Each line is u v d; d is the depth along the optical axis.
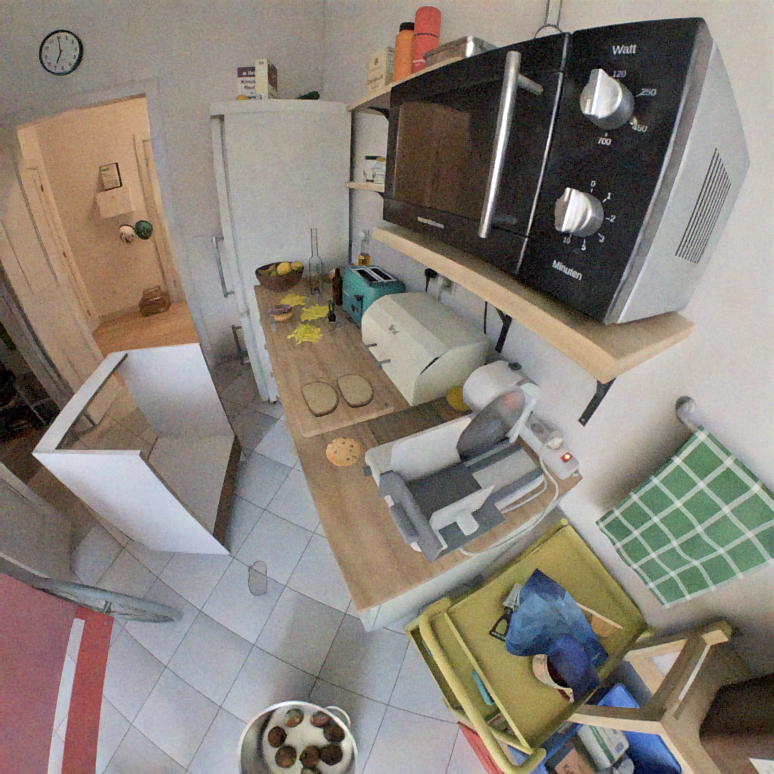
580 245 0.198
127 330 2.757
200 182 1.430
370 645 0.968
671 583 0.358
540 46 0.139
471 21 0.422
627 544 0.449
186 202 1.466
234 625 0.959
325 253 1.484
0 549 0.560
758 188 0.177
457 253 0.385
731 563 0.257
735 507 0.257
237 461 1.469
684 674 0.256
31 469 1.277
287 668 0.863
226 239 1.201
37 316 1.094
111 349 2.447
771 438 0.238
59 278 1.233
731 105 0.093
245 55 1.020
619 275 0.176
